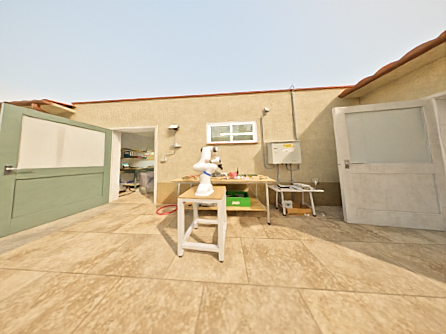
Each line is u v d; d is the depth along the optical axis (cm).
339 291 60.4
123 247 94.2
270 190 181.2
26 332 47.4
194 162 194.3
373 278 66.7
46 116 137.5
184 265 76.9
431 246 90.1
